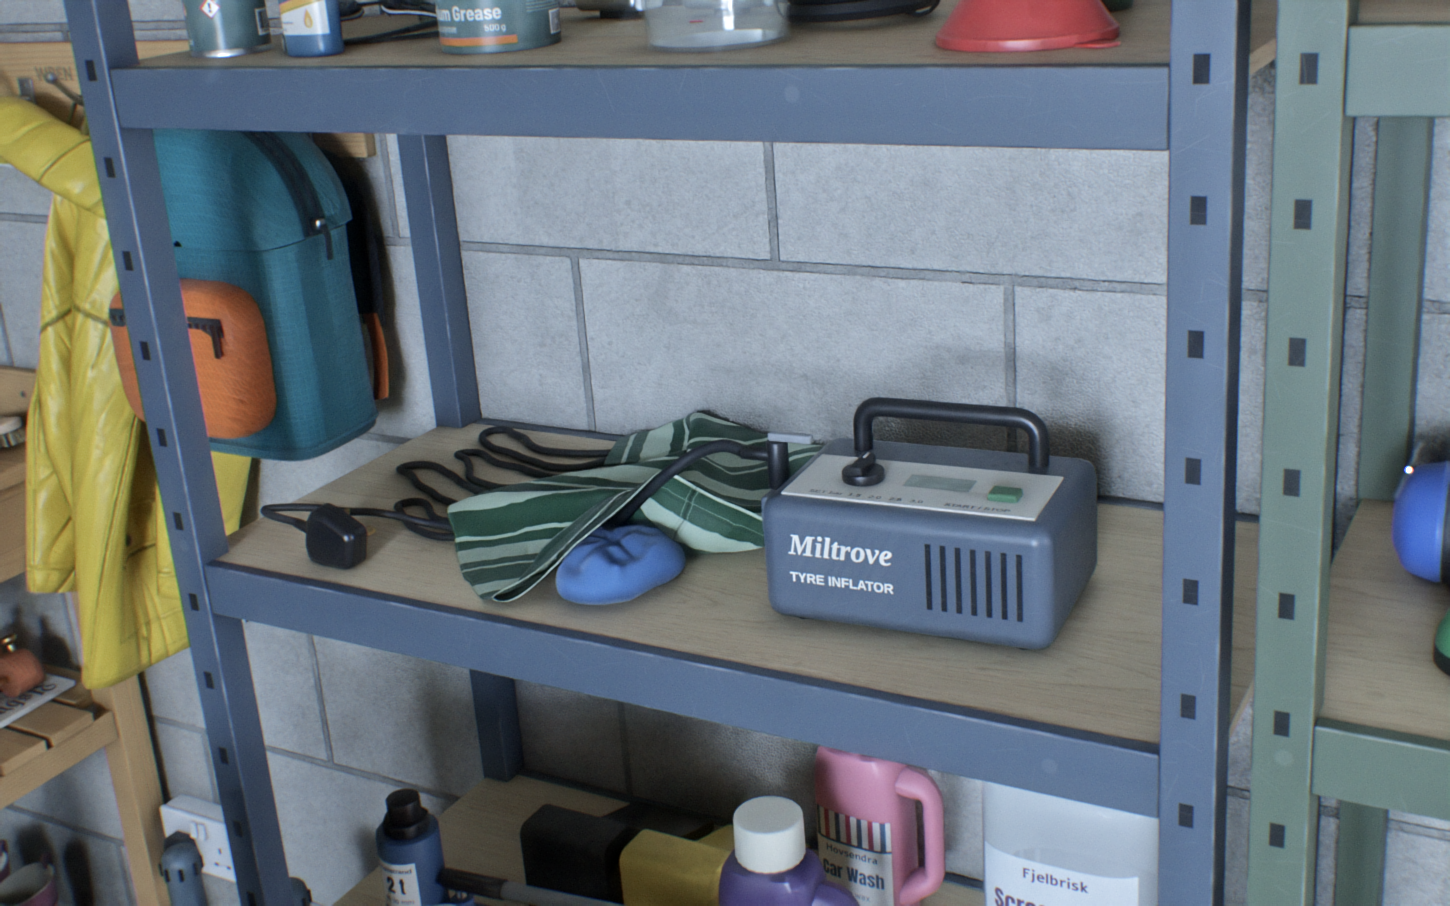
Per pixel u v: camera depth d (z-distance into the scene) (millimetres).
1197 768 1009
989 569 1140
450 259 1673
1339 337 911
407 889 1535
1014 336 1416
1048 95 923
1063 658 1151
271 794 1520
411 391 1783
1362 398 1253
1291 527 931
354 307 1651
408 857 1525
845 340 1499
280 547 1446
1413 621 1080
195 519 1407
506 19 1189
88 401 1800
